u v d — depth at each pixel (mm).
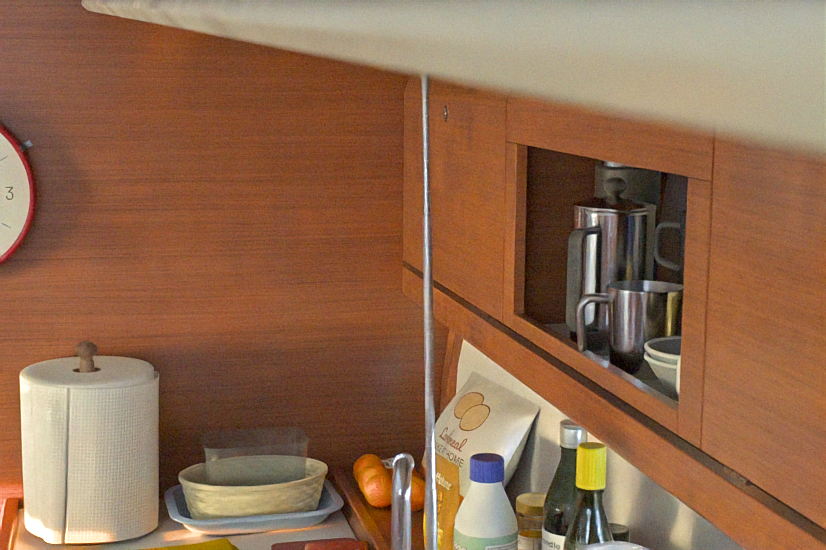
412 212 2154
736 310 1073
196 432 2201
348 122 2179
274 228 2178
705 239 1124
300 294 2205
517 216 1633
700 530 1571
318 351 2228
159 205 2128
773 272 1013
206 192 2142
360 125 2184
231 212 2157
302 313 2211
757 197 1034
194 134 2123
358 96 2176
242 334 2193
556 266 1692
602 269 1502
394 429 2282
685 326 1167
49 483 1939
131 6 1070
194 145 2126
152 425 2019
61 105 2068
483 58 230
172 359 2172
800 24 128
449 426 2084
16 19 2033
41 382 1938
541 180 1669
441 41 247
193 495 2044
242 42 2118
